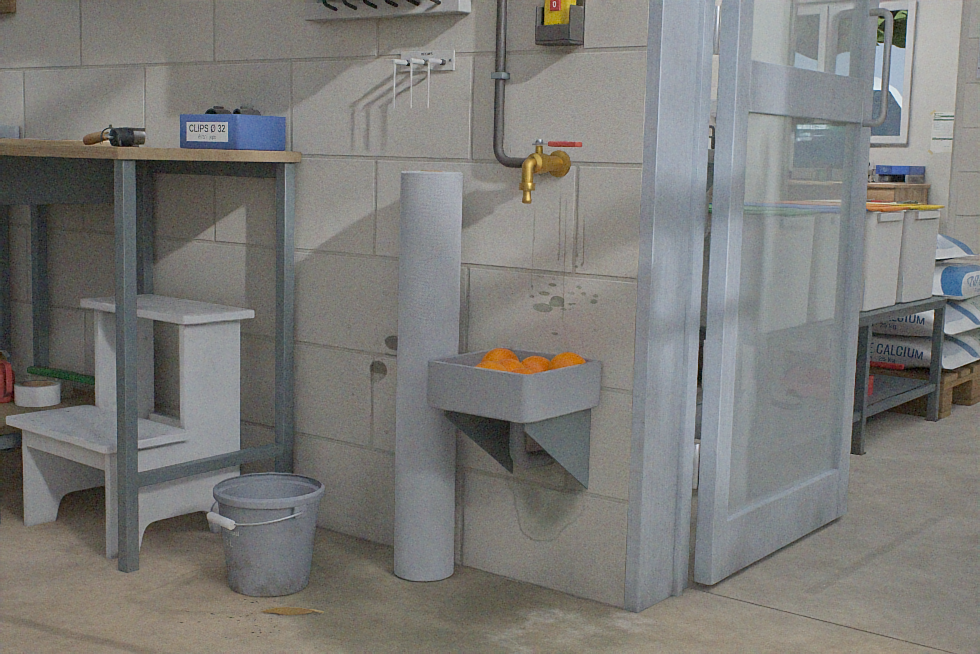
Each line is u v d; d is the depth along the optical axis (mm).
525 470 2560
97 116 3282
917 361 4455
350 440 2843
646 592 2453
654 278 2358
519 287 2530
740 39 2434
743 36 2443
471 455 2640
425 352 2513
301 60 2832
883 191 8933
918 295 4209
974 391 4685
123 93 3211
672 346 2439
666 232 2377
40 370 3291
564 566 2523
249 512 2423
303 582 2508
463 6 2517
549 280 2485
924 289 4248
